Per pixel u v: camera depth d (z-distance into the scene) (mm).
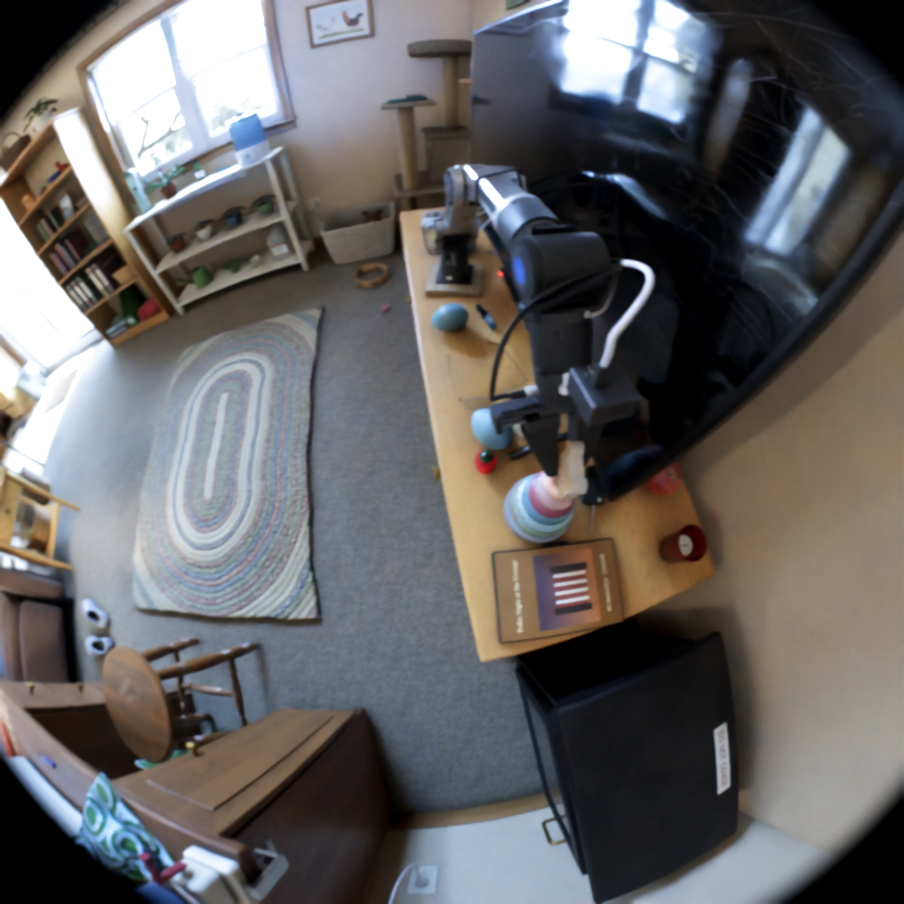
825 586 228
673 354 244
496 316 675
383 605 885
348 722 589
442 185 1361
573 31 148
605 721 292
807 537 273
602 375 202
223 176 968
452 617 875
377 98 1056
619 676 374
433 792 580
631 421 333
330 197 1560
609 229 278
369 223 1504
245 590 859
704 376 212
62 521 846
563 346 249
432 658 812
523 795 572
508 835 400
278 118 998
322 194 1523
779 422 321
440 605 892
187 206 1183
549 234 214
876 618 129
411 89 1047
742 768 256
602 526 464
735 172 114
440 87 1063
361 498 1047
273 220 1321
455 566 951
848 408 203
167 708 324
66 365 1491
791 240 100
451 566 950
